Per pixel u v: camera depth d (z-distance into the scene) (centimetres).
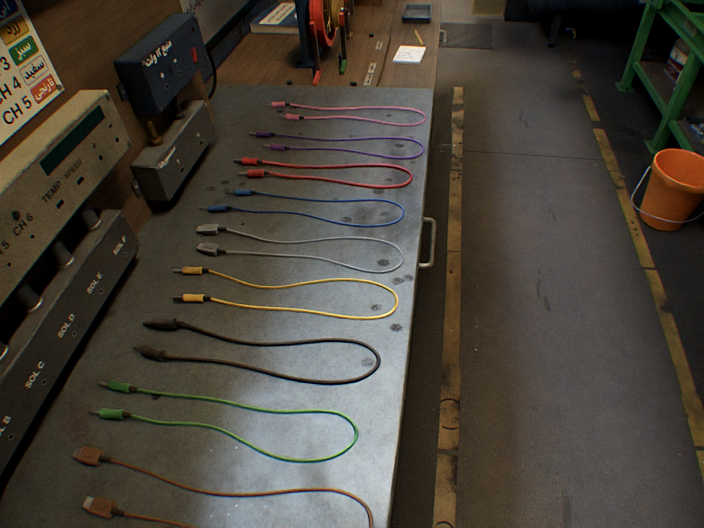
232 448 46.3
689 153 175.9
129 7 62.0
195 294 60.9
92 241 55.1
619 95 262.7
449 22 352.3
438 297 167.8
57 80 50.8
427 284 172.3
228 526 41.1
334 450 45.7
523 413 135.4
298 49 134.3
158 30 67.1
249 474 44.4
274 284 61.4
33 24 46.5
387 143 82.7
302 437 46.8
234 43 136.9
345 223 68.2
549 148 228.0
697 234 181.2
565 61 296.4
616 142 229.2
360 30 142.0
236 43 138.3
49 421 49.0
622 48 309.2
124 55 61.2
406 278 60.7
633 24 331.7
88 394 51.3
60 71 51.3
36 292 49.7
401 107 91.4
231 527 41.0
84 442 47.2
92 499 42.3
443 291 169.6
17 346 44.7
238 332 56.3
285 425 47.8
